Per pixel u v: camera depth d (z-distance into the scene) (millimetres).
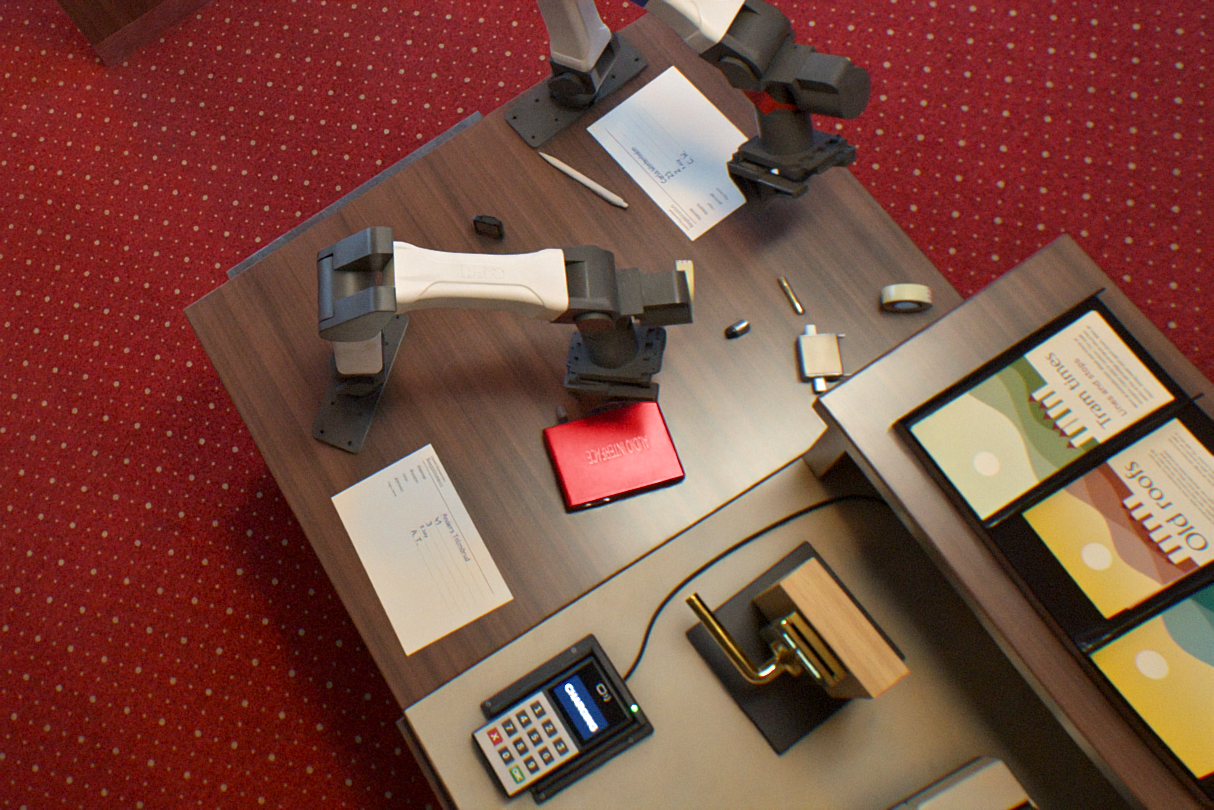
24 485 2523
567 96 1647
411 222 1717
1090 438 1123
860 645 1156
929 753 1334
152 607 2366
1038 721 1320
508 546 1526
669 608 1456
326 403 1639
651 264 1612
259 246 2592
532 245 1661
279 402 1667
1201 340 2086
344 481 1606
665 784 1388
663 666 1434
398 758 2160
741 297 1569
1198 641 1046
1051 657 1073
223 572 2356
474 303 1255
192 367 2528
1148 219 2179
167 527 2416
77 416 2551
